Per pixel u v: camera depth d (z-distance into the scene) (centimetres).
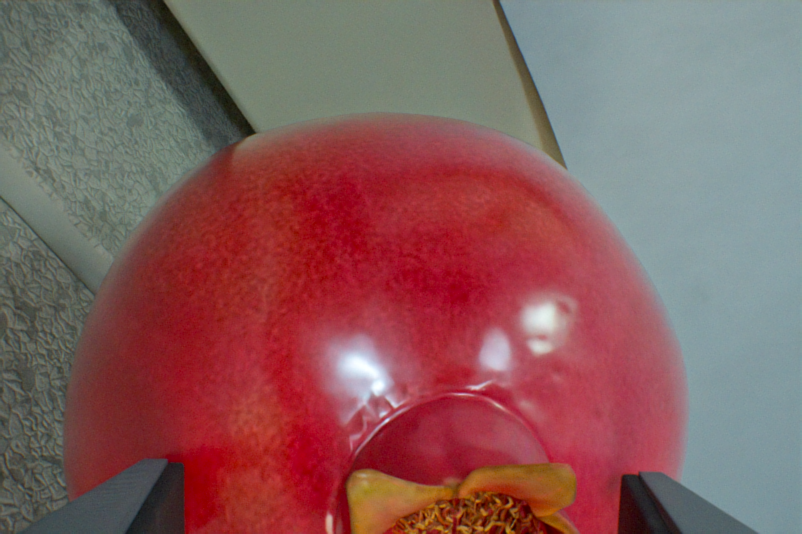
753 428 23.3
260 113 24.1
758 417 23.2
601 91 22.3
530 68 22.2
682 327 23.5
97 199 20.6
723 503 23.4
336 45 22.7
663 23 21.2
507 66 22.9
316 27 22.5
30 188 19.1
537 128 24.0
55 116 20.1
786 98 21.5
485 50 22.6
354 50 22.8
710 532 9.8
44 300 18.3
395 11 22.1
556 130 22.9
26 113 19.3
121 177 21.6
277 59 23.1
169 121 24.2
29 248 18.3
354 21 22.3
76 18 21.8
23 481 16.5
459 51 22.7
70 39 21.4
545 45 21.8
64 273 19.0
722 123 22.0
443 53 22.7
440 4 21.9
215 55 23.1
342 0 22.0
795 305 22.7
